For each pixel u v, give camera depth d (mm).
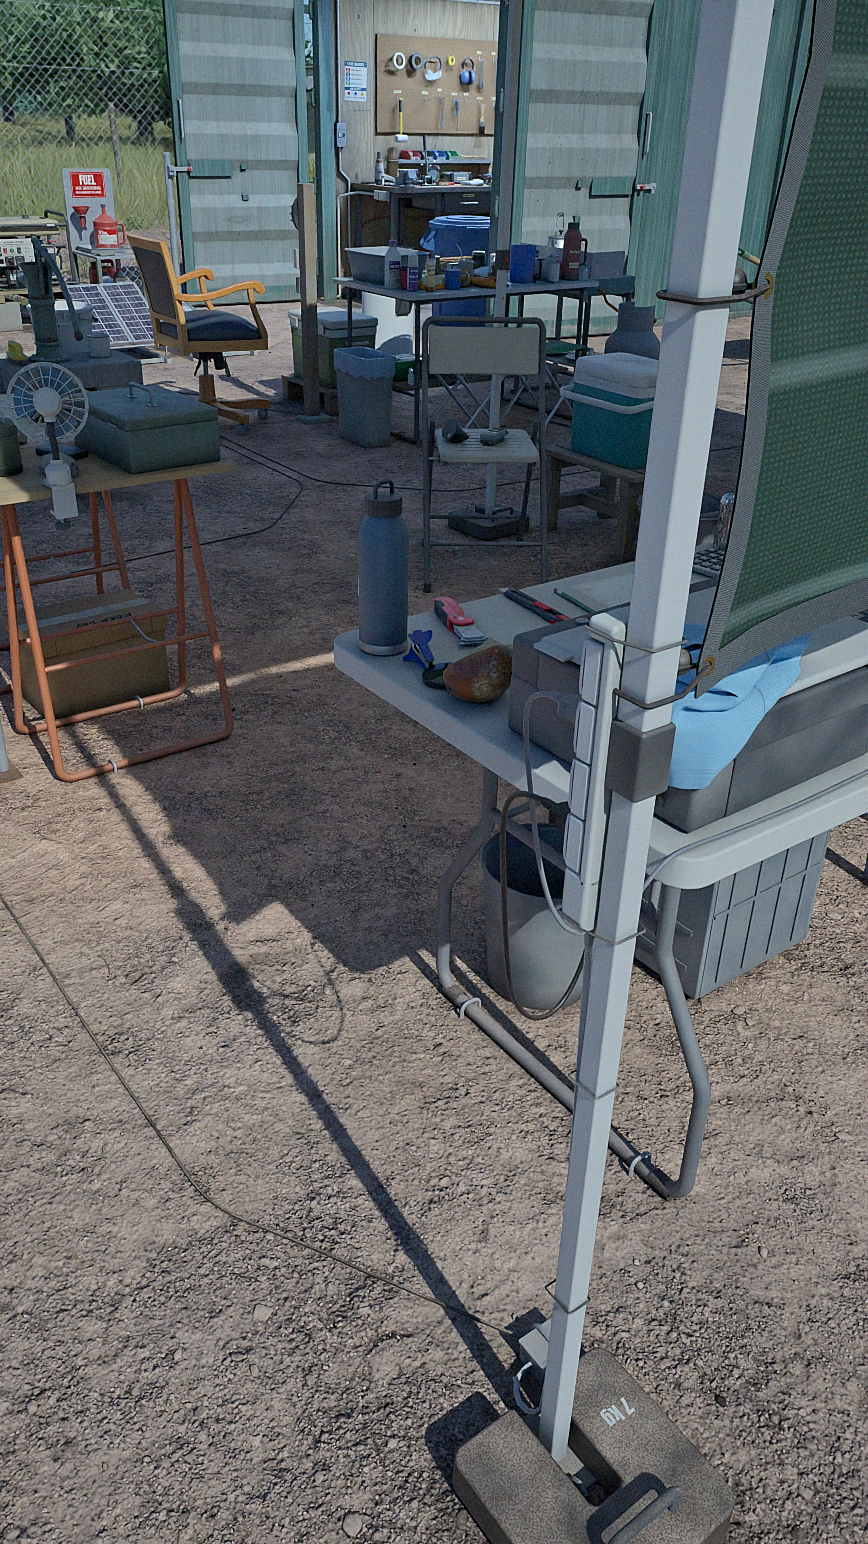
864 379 969
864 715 1444
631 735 933
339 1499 1399
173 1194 1781
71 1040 2067
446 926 2129
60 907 2406
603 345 8463
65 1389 1510
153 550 4350
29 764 2923
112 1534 1361
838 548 1049
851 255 907
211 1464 1432
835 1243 1733
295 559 4302
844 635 1453
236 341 5764
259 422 6154
